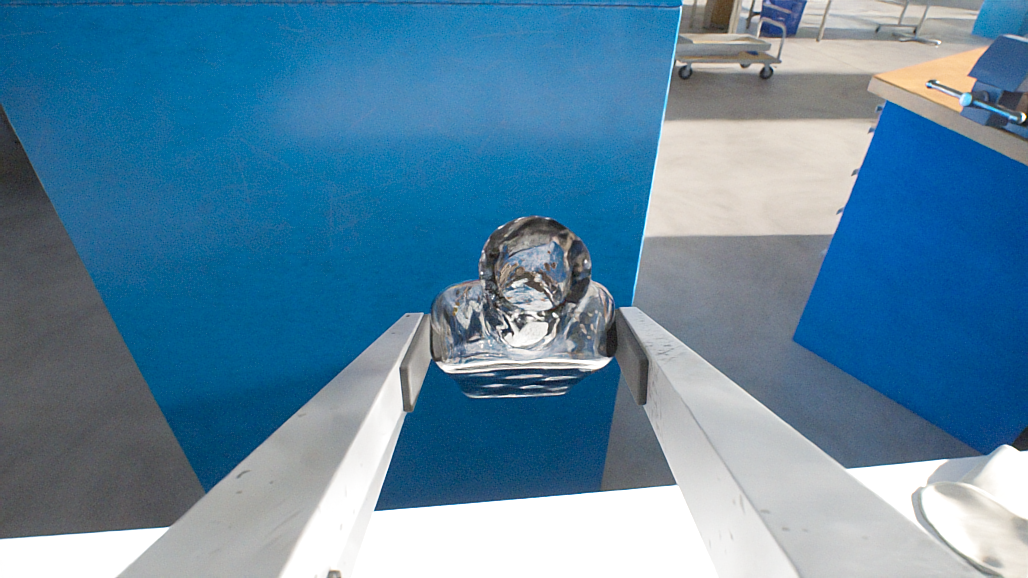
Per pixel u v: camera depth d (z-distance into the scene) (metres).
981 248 1.348
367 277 0.805
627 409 1.619
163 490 1.361
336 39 0.615
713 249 2.387
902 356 1.598
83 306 1.963
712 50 4.617
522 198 0.748
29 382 1.649
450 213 0.754
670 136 3.552
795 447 0.073
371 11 0.601
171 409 0.933
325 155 0.693
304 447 0.076
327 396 0.091
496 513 0.428
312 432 0.080
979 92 0.989
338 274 0.798
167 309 0.812
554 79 0.659
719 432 0.077
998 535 0.412
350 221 0.750
